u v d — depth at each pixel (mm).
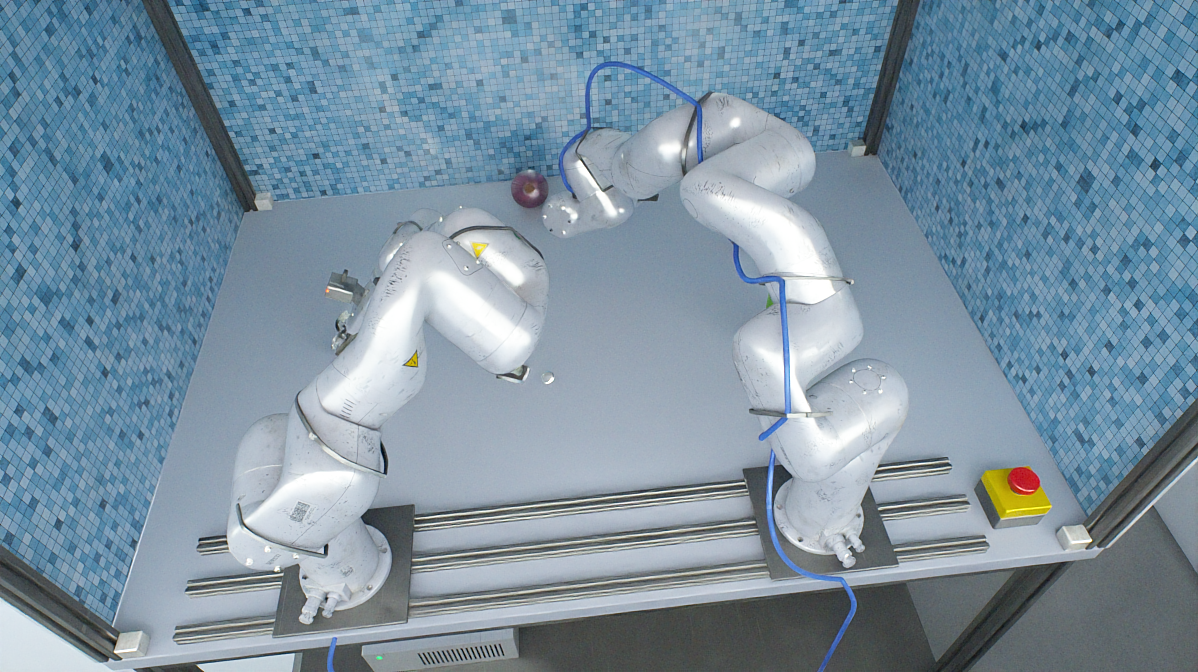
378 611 1035
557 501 1143
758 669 1649
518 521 1146
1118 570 2017
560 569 1094
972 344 1343
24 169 976
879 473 1156
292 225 1621
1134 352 993
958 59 1341
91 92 1138
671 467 1199
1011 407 1252
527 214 1619
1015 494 1088
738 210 832
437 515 1135
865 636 1687
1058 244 1123
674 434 1240
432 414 1282
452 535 1135
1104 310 1041
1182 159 888
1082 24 1028
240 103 1498
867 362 894
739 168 866
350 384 761
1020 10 1156
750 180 868
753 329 833
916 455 1198
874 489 1162
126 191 1205
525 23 1437
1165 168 913
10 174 950
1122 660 1868
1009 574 2020
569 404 1286
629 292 1456
